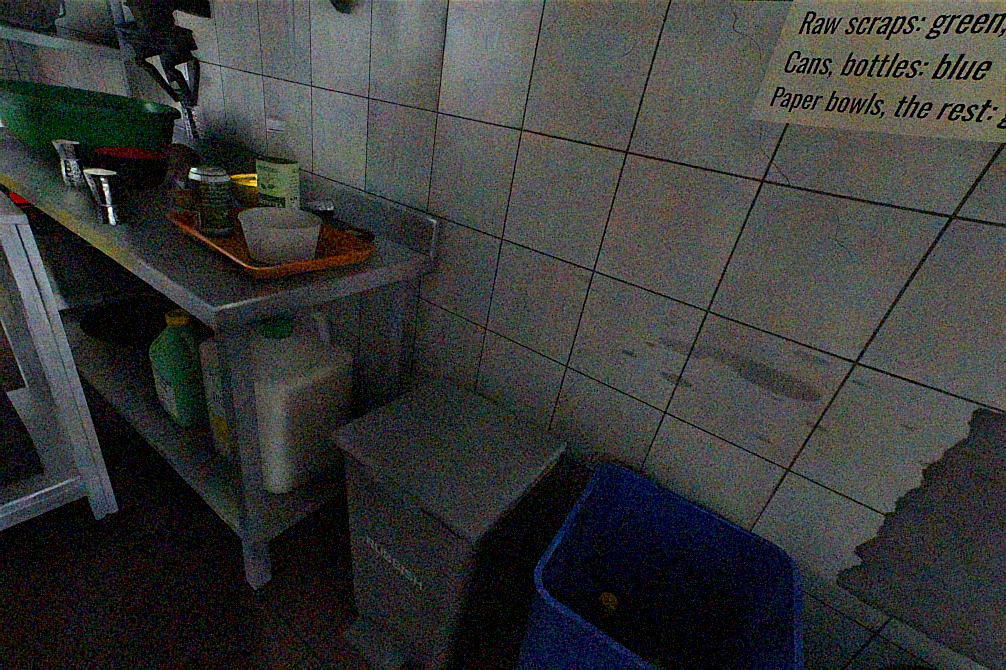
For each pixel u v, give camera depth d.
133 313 1.544
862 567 0.710
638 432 0.862
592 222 0.793
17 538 1.048
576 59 0.728
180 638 0.918
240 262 0.726
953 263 0.555
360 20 0.950
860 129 0.565
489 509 0.696
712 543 0.766
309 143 1.155
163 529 1.113
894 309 0.597
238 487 0.864
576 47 0.723
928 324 0.583
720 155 0.655
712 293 0.715
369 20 0.937
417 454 0.776
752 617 0.743
